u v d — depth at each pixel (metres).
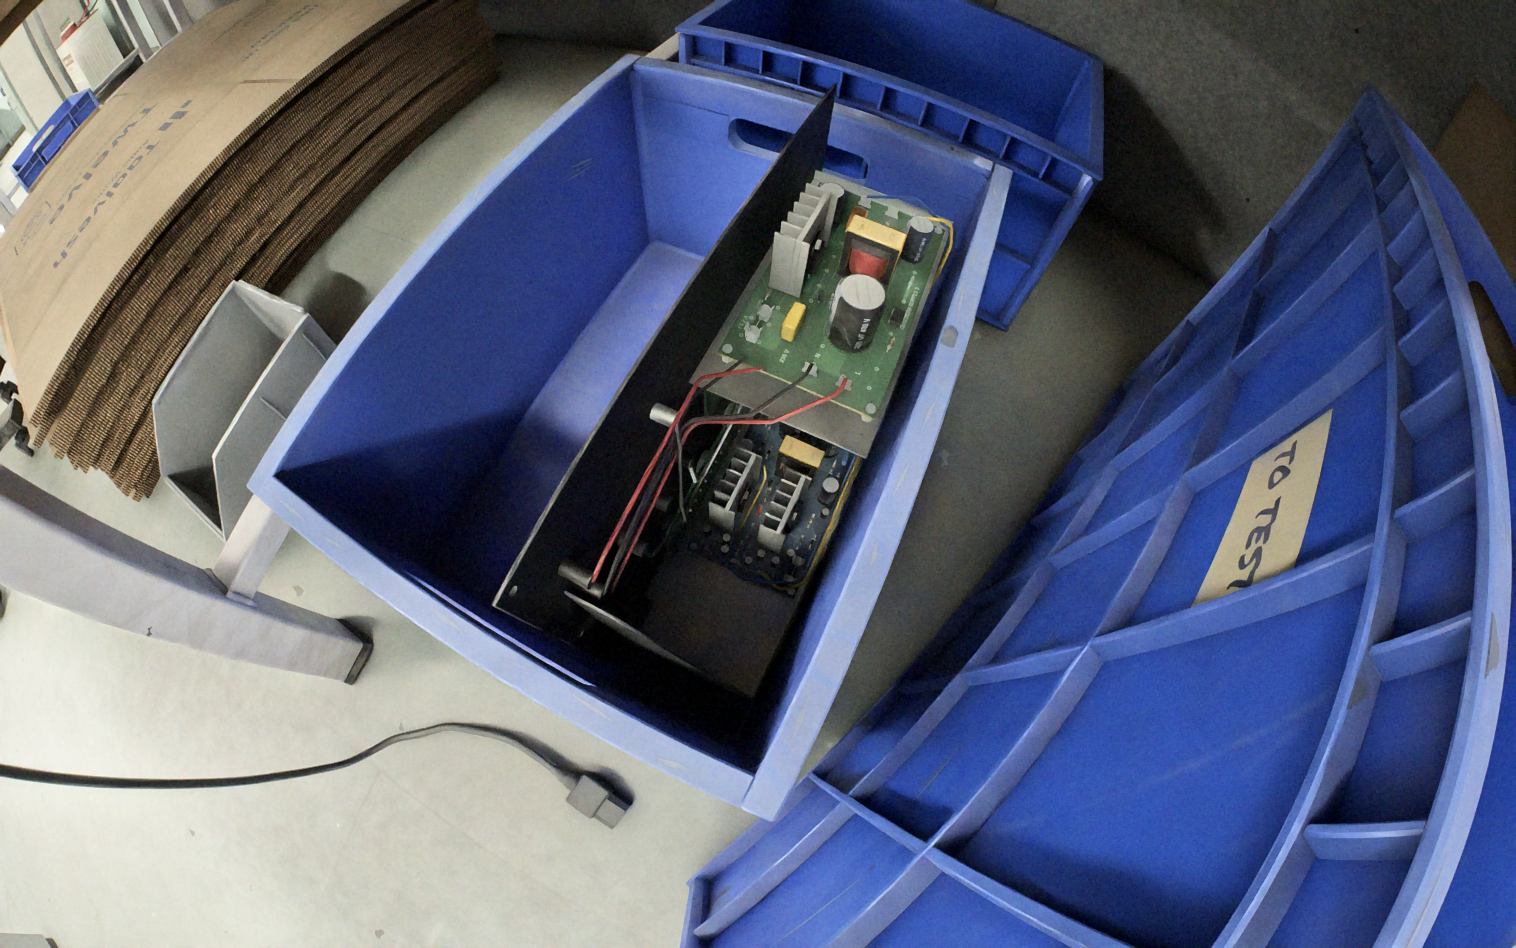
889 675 0.425
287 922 0.315
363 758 0.366
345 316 0.550
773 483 0.438
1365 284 0.123
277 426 0.409
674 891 0.361
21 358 0.294
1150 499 0.222
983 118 0.358
